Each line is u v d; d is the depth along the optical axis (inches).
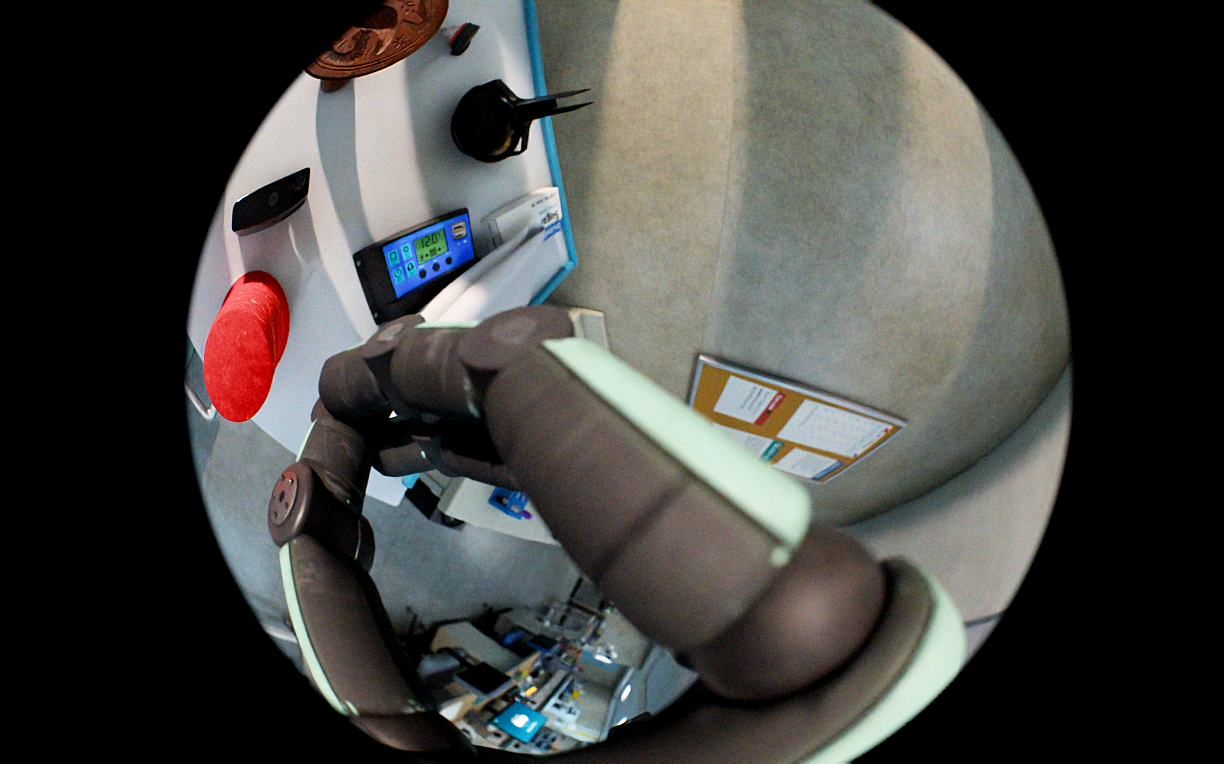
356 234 4.98
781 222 13.47
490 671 33.66
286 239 2.50
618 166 14.61
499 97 6.65
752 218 14.16
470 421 2.05
